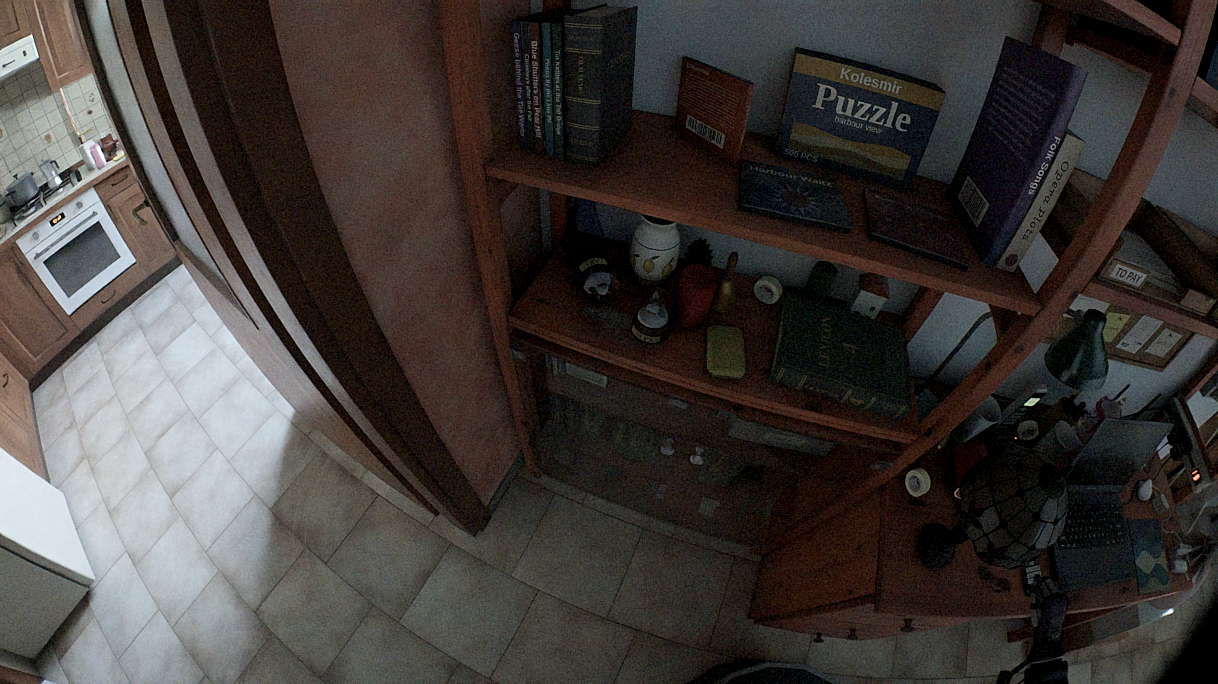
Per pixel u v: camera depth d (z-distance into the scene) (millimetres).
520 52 516
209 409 1329
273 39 307
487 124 548
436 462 764
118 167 1528
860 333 630
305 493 1132
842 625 562
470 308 802
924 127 457
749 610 853
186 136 312
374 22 427
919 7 449
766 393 593
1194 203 242
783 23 564
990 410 566
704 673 675
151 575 674
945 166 543
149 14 232
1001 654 435
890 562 445
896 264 384
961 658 499
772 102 640
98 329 1521
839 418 539
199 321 1737
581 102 509
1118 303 236
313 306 441
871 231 423
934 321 688
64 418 1015
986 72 437
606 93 516
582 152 549
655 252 736
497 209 629
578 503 1208
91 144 1470
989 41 413
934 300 623
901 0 458
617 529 1128
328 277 442
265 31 297
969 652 502
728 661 732
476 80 499
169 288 1915
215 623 641
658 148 606
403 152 536
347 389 516
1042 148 281
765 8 564
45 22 989
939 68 477
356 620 802
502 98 730
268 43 304
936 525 465
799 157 577
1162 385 366
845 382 552
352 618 804
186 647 525
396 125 511
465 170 583
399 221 561
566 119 534
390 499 1172
